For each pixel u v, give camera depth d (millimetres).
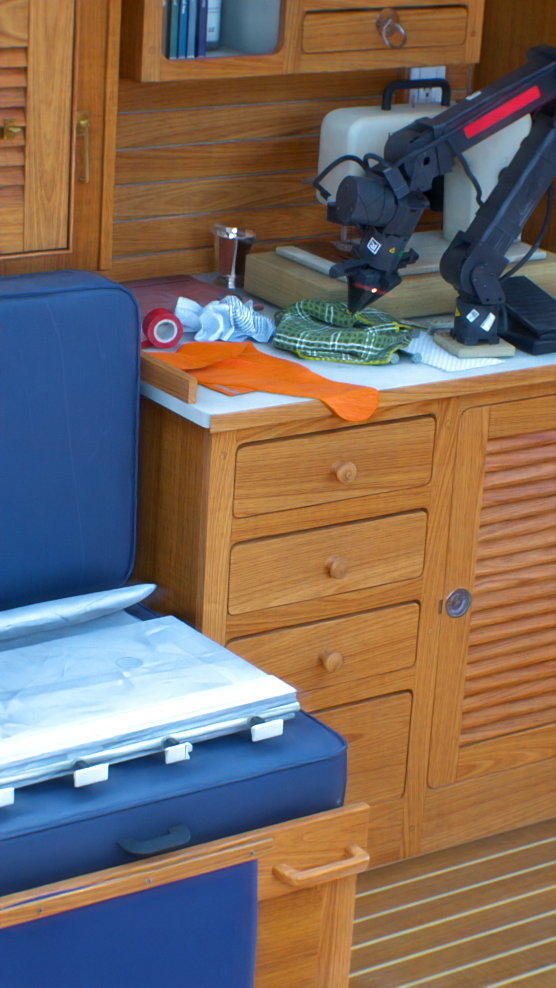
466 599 3468
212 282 3698
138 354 3137
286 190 3828
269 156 3788
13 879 2617
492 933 3367
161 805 2707
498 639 3543
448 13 3622
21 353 3029
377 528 3323
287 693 2874
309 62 3506
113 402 3133
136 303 3113
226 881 2762
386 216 3258
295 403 3144
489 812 3630
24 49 3018
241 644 3248
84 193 3123
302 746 2841
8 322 3008
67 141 3085
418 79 3565
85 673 2897
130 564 3227
